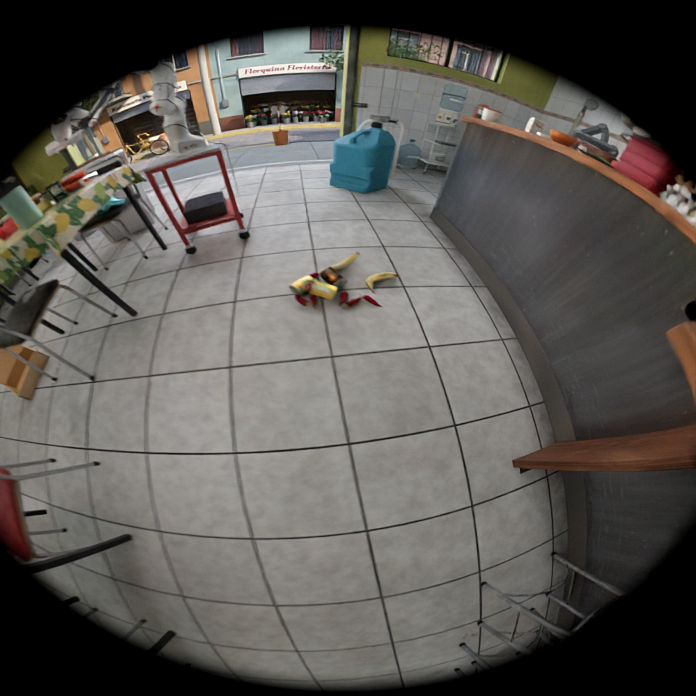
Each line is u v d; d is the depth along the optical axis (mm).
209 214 1060
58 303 1068
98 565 406
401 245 1307
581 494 593
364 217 1453
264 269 1166
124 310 945
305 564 578
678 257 225
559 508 653
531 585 464
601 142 539
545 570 497
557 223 602
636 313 420
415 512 688
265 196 1622
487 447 801
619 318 487
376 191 1716
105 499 596
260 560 573
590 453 481
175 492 668
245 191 1699
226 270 1163
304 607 471
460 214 1173
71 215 440
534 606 382
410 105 1340
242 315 1027
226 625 371
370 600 498
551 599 384
